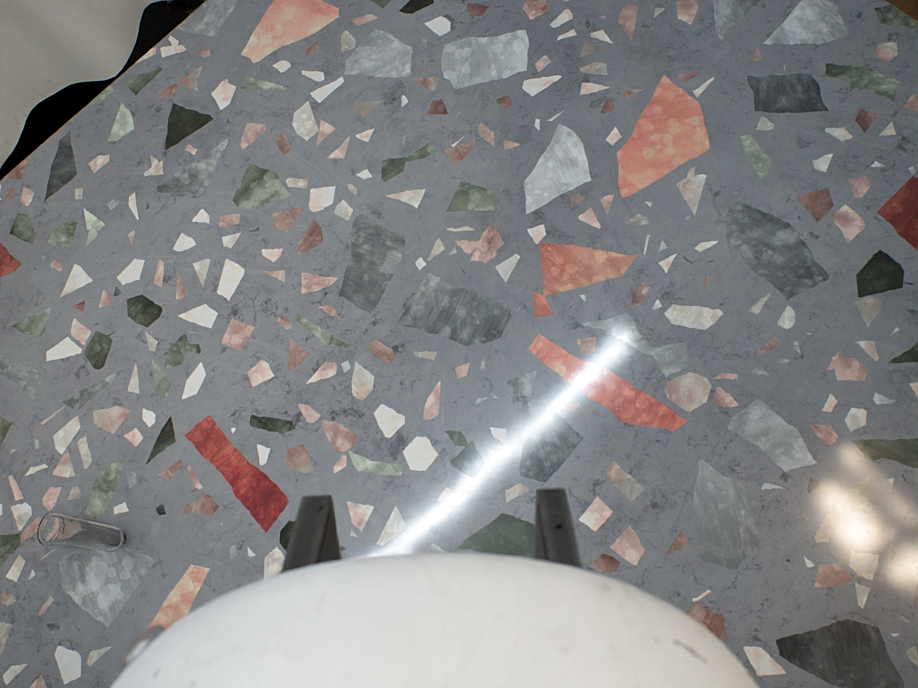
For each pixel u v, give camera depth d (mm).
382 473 466
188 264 531
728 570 414
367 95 537
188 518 483
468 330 478
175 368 512
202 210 540
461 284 487
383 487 463
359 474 468
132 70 585
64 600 486
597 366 456
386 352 485
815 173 460
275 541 468
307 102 546
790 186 461
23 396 530
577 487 441
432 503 455
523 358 467
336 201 520
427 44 538
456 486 455
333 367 490
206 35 580
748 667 400
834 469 416
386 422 473
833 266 444
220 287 521
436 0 546
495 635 59
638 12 511
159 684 62
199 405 502
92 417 515
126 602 477
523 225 489
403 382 478
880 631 392
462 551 444
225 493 483
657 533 426
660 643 64
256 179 538
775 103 476
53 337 538
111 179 563
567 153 495
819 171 460
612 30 512
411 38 542
